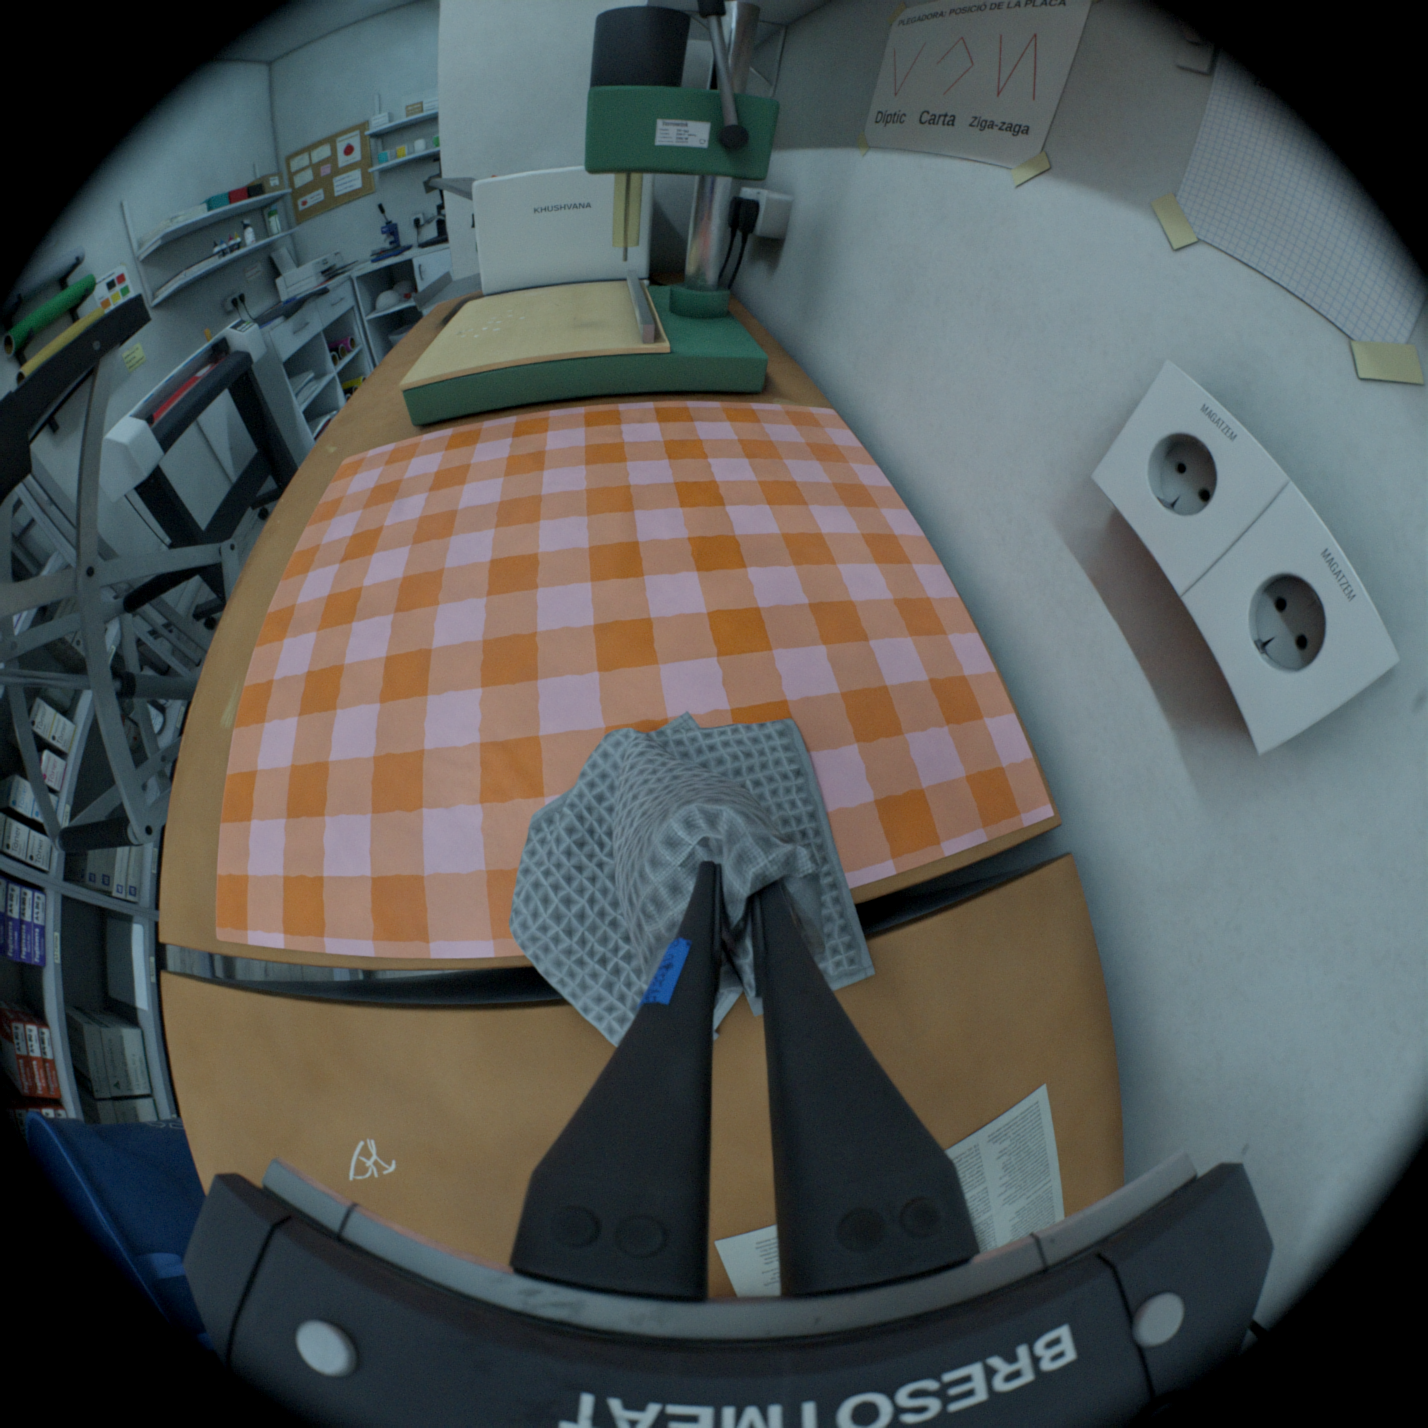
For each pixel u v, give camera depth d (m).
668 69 0.153
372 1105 0.135
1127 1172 0.135
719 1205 0.140
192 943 0.139
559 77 0.285
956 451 0.322
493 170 0.455
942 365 0.303
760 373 0.426
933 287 0.272
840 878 0.224
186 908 0.147
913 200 0.236
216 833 0.177
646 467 0.365
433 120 0.825
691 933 0.071
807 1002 0.056
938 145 0.170
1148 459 0.137
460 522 0.314
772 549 0.331
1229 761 0.143
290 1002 0.148
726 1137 0.160
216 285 0.681
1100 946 0.228
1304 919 0.083
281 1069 0.126
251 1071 0.117
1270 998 0.090
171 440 0.566
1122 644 0.212
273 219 0.723
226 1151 0.076
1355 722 0.067
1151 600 0.185
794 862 0.085
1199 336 0.096
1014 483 0.272
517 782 0.230
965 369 0.280
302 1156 0.102
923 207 0.231
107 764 0.663
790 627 0.299
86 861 0.390
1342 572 0.055
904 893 0.506
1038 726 0.293
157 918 0.614
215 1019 0.123
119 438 0.350
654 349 0.379
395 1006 0.171
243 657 0.236
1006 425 0.261
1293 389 0.059
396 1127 0.132
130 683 0.412
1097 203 0.100
